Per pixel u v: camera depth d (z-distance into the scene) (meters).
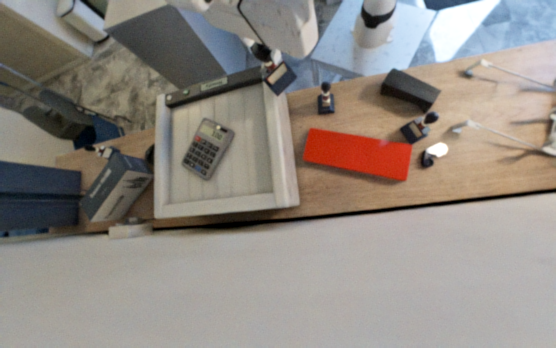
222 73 1.318
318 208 0.575
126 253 0.275
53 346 0.069
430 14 0.704
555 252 0.105
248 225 0.631
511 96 0.480
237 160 0.473
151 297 0.113
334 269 0.136
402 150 0.509
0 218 0.606
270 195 0.413
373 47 0.740
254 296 0.106
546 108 0.455
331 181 0.576
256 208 0.416
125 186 0.672
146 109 1.912
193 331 0.076
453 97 0.519
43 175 0.737
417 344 0.056
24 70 2.350
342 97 0.603
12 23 1.766
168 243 0.353
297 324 0.076
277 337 0.069
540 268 0.089
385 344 0.058
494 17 1.210
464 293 0.080
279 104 0.468
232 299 0.104
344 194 0.562
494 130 0.448
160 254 0.251
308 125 0.619
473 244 0.145
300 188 0.597
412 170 0.523
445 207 0.457
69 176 0.827
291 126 0.633
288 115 0.612
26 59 2.196
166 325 0.082
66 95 2.367
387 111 0.562
